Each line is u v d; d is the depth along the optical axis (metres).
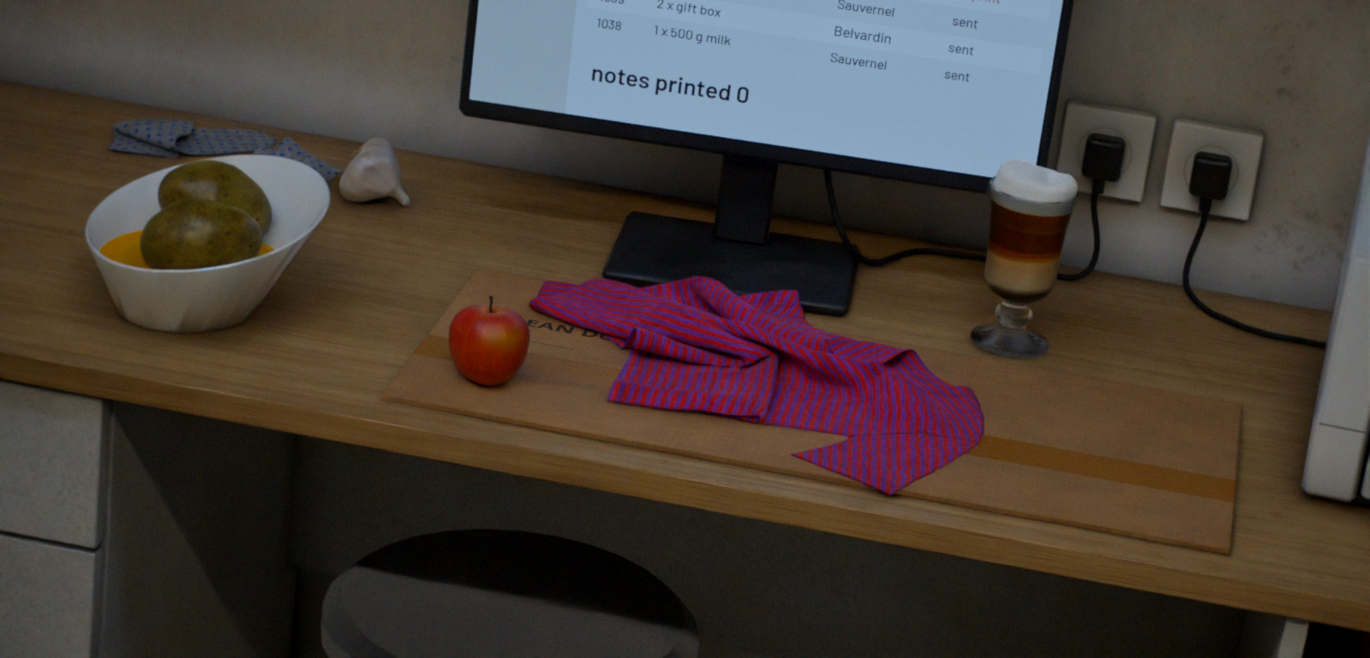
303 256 2.856
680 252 2.949
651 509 3.183
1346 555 2.542
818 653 3.209
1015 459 2.625
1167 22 2.988
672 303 2.745
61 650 2.684
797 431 2.622
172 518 2.837
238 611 3.115
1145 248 3.068
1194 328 2.967
